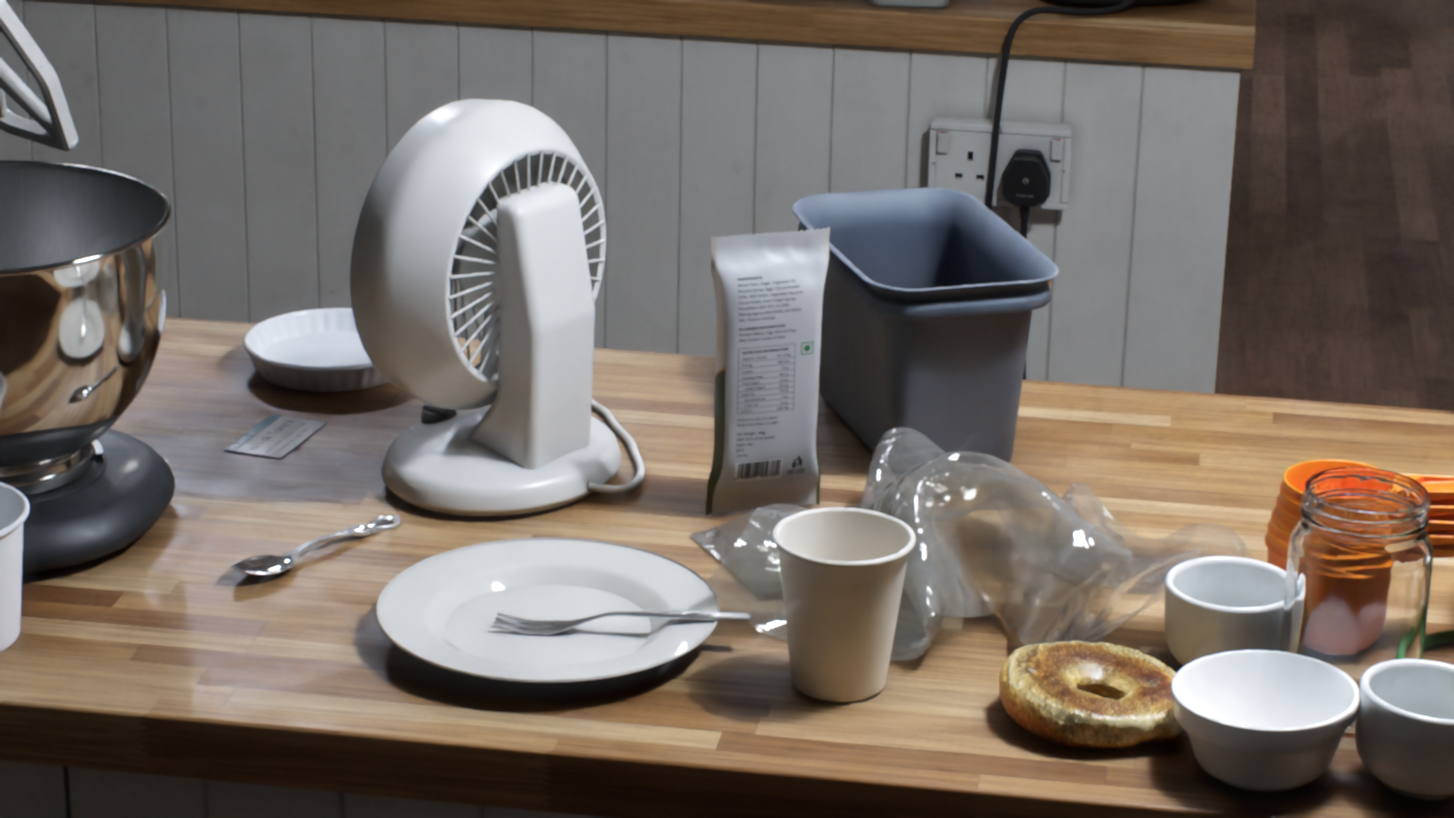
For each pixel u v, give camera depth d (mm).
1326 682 1744
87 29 3451
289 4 3392
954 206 2233
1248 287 5363
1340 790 1715
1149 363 3396
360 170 3459
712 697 1804
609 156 3409
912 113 3340
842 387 2188
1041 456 2155
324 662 1837
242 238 3509
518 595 1916
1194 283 3357
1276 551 1861
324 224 3488
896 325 2063
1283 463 2152
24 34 1893
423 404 2223
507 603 1905
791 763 1731
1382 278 5422
